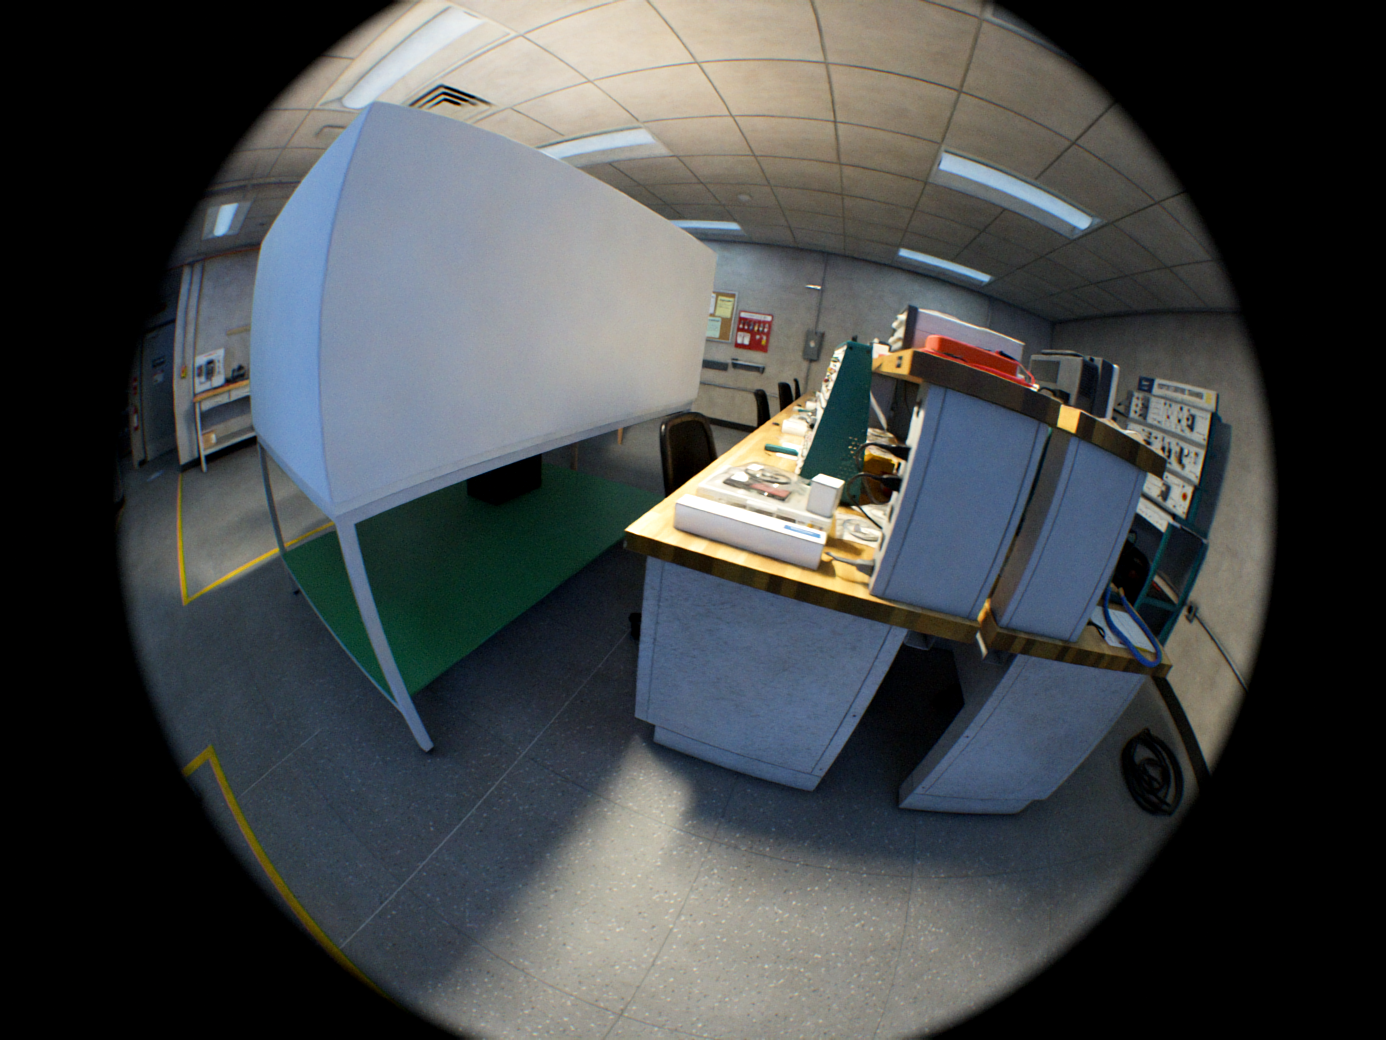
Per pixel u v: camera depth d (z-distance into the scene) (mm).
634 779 1031
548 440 1197
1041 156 912
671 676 1037
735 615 905
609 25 786
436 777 850
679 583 928
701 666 990
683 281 1688
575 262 1034
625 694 1350
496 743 1038
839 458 1134
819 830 899
